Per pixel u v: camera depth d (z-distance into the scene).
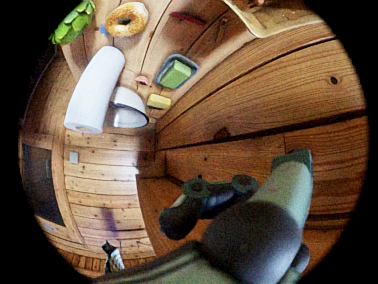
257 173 0.145
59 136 0.306
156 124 0.833
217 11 0.082
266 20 0.056
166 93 0.396
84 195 0.382
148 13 0.075
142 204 0.195
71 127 0.109
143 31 0.119
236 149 0.189
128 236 0.488
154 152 0.787
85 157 0.454
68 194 0.281
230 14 0.084
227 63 0.213
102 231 0.367
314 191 0.057
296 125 0.100
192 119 0.338
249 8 0.055
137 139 0.721
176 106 0.475
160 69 0.238
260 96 0.148
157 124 0.798
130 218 0.559
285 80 0.103
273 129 0.133
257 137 0.156
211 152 0.249
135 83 0.304
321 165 0.057
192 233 0.113
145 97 0.410
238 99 0.190
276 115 0.124
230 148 0.202
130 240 0.383
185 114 0.385
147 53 0.188
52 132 0.252
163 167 0.522
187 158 0.344
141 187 0.319
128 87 0.318
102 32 0.073
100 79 0.127
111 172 0.565
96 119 0.136
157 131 0.771
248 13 0.067
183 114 0.400
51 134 0.244
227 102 0.215
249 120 0.168
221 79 0.233
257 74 0.148
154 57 0.207
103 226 0.394
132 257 0.403
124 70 0.227
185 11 0.086
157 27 0.118
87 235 0.249
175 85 0.290
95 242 0.265
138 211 0.615
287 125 0.110
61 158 0.301
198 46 0.182
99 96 0.135
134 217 0.581
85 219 0.312
